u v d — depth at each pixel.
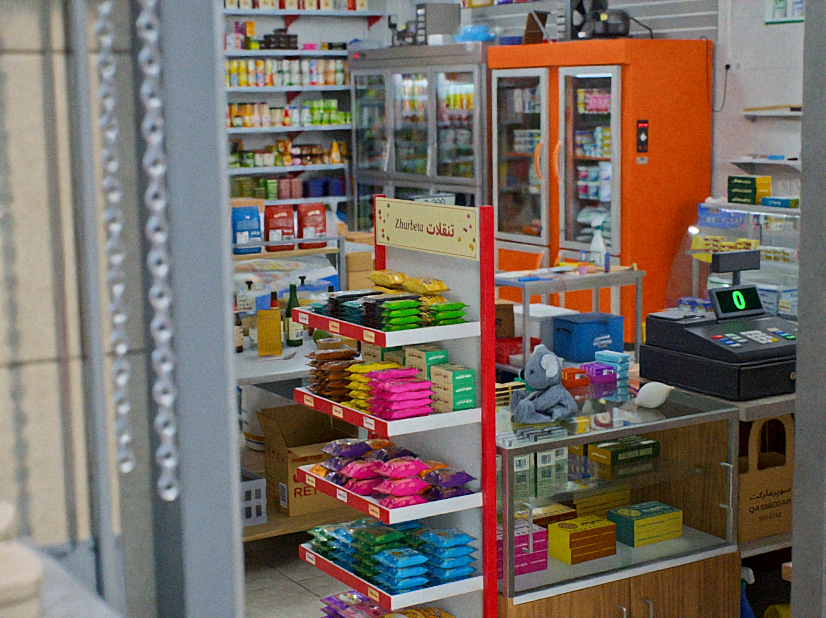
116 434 1.336
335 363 3.844
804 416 2.269
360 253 6.170
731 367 4.065
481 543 3.732
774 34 9.379
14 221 1.402
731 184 7.153
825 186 2.173
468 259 3.661
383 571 3.634
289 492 5.476
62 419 1.450
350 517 5.476
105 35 1.426
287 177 12.857
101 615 1.195
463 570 3.695
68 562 1.467
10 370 1.417
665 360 4.303
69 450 1.447
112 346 1.324
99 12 1.288
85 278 1.432
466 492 3.683
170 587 1.486
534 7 11.530
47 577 1.291
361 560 3.721
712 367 4.131
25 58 1.389
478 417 3.637
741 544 4.208
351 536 3.746
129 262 1.467
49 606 1.218
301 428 5.717
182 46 1.379
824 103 2.160
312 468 3.942
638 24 10.481
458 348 3.740
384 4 12.980
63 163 1.420
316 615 4.978
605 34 10.034
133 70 1.440
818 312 2.208
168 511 1.471
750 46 9.572
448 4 11.773
